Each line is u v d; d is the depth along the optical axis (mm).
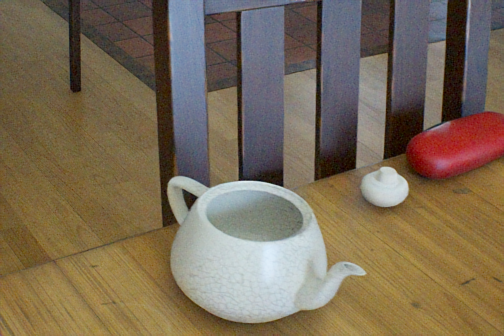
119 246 841
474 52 1095
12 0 3480
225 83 2930
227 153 2551
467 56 1091
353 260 845
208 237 727
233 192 802
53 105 2737
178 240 759
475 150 980
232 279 719
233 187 790
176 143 937
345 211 916
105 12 3413
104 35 3221
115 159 2486
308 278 739
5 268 2039
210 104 2803
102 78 2917
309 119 2759
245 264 716
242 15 941
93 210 2266
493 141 998
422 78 1087
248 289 719
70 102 2760
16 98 2763
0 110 2691
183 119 931
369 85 2995
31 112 2691
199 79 925
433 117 2826
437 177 966
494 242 884
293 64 3092
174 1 883
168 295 785
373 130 2725
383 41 3333
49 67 2967
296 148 2600
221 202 809
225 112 2763
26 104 2733
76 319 749
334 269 706
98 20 3341
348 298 796
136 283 796
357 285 813
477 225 908
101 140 2571
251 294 720
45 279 791
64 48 3105
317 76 1021
